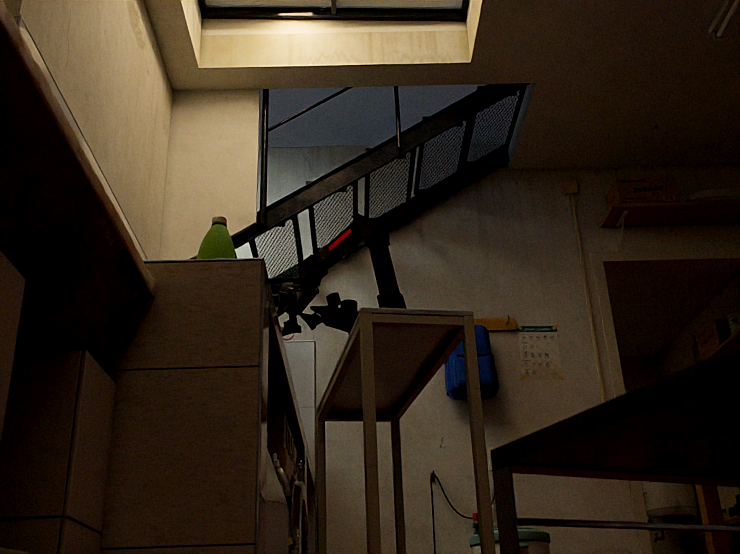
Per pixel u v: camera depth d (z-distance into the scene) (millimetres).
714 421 1228
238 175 3899
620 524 1540
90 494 1542
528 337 4426
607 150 4715
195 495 1642
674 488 6966
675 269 4741
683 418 1207
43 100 1178
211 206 3827
